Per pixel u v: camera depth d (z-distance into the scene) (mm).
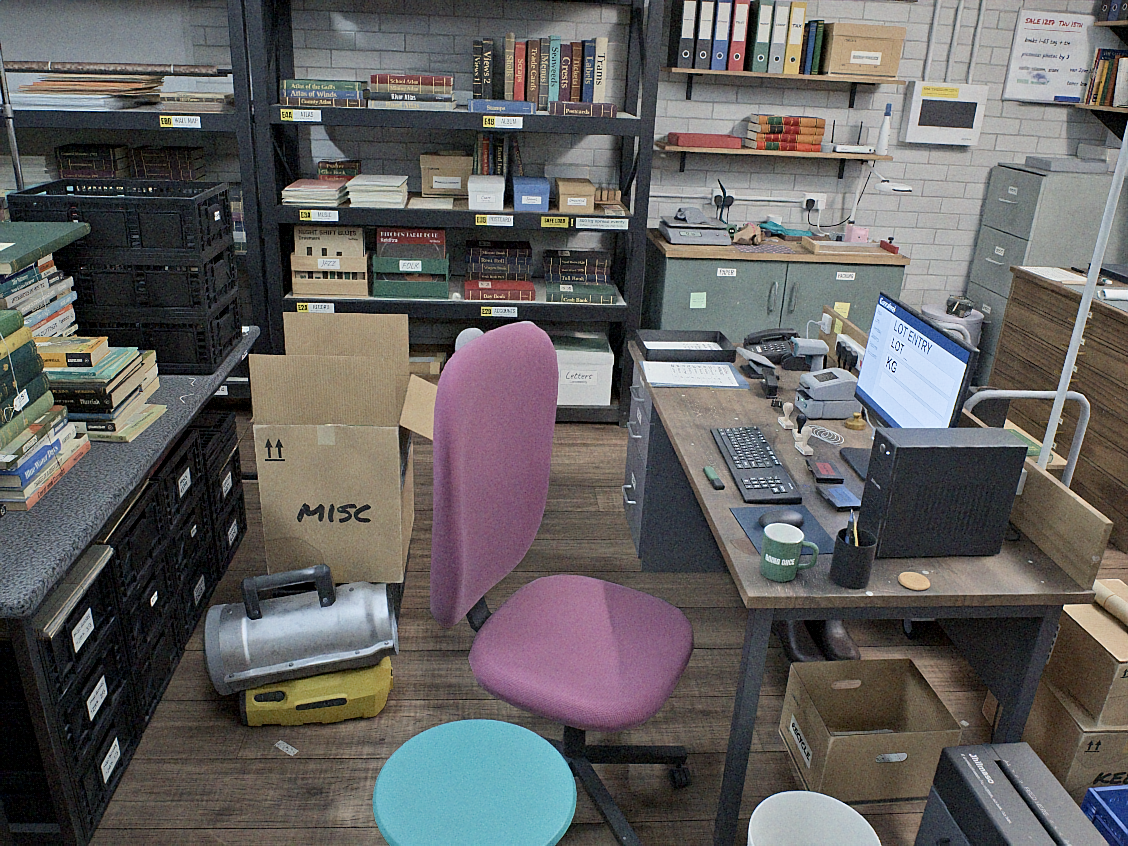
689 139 4279
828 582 1804
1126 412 3417
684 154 4554
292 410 2466
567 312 4207
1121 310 3445
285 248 4268
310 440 2506
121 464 2143
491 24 4265
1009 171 4495
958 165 4681
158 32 4175
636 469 3231
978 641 2143
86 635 1979
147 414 2383
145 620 2333
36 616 1774
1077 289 3748
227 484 3068
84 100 3705
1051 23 4413
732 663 2726
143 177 4187
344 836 2056
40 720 1717
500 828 1537
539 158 4527
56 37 4149
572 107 3891
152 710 2384
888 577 1831
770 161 4609
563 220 4037
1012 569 1879
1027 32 4423
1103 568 3343
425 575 3114
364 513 2607
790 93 4483
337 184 4112
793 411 2698
